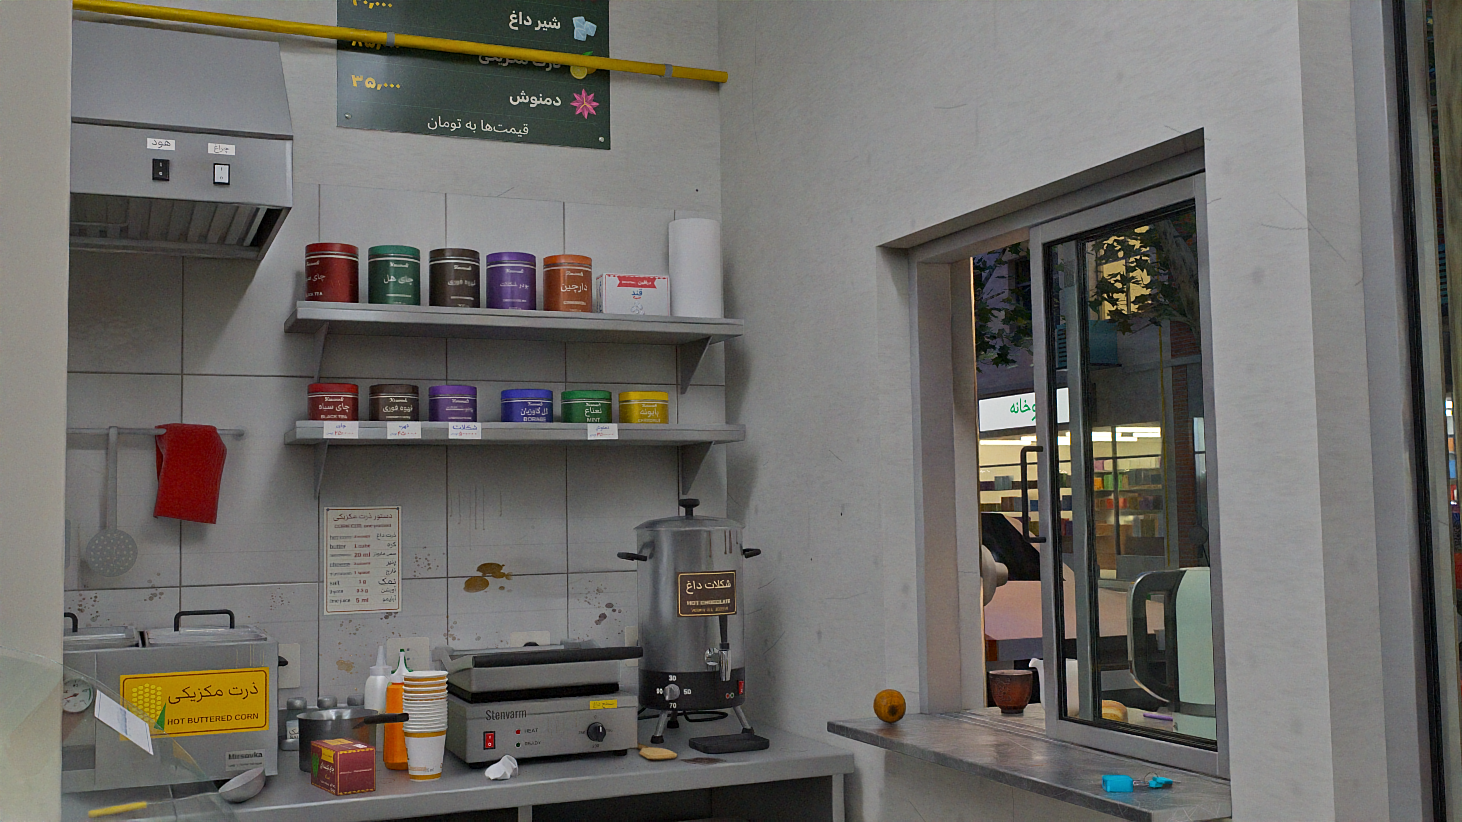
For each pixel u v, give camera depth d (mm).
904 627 2518
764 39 2997
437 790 2258
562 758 2534
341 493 2825
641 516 3071
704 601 2694
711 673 2689
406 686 2349
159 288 2718
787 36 2894
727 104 3176
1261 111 1690
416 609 2867
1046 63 2084
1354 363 1637
